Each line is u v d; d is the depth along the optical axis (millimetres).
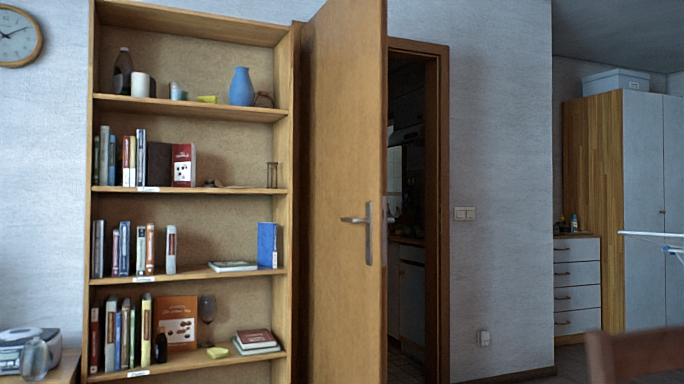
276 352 2004
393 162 6375
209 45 2178
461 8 2782
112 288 1995
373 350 1550
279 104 2182
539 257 2981
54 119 1941
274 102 2269
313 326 2103
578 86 4357
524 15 2977
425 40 2676
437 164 2699
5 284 1862
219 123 2188
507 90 2908
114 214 2004
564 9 3248
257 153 2256
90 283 1720
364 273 1622
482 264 2801
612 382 730
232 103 2056
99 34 1952
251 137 2246
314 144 2127
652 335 797
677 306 3920
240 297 2208
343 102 1819
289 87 2036
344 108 1809
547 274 3005
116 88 1930
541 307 2978
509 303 2876
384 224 1551
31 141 1907
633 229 3728
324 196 1998
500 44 2894
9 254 1870
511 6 2936
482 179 2815
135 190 1787
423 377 2946
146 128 2062
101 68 1997
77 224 1965
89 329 1761
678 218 3952
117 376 1748
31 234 1900
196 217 2137
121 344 1787
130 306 1866
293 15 2364
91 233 1770
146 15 1898
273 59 2298
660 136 3884
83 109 1984
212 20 1945
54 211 1934
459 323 2725
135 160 1817
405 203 4303
